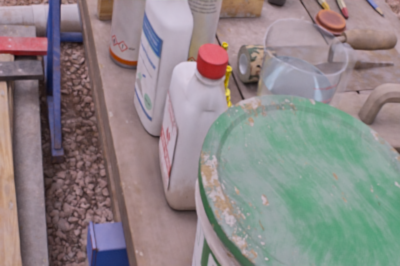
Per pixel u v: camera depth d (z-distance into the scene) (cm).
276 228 49.8
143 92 82.6
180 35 75.2
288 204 52.1
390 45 105.8
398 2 323.1
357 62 106.9
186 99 67.8
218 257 50.0
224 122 57.5
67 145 195.2
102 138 159.5
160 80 78.5
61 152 188.1
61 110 206.1
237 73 98.5
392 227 52.7
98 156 195.0
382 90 91.2
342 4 121.4
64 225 172.7
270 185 53.3
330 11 116.2
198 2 86.7
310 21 115.9
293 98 62.6
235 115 58.6
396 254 50.5
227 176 52.9
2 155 159.7
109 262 75.0
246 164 54.5
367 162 58.3
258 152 56.0
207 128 67.9
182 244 71.5
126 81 91.0
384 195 55.5
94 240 73.7
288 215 51.2
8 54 194.7
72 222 174.2
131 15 88.2
